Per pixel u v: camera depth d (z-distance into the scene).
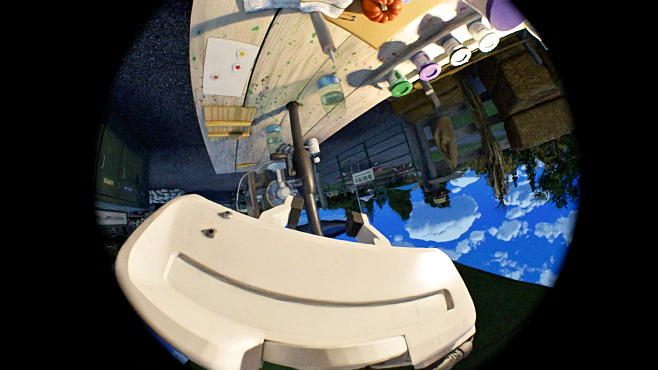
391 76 0.421
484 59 0.687
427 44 0.278
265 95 0.422
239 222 0.063
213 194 5.784
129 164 0.545
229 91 0.337
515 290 0.242
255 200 1.286
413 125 2.225
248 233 0.060
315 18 0.163
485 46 0.182
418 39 0.278
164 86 0.540
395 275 0.063
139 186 0.733
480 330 0.229
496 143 1.081
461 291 0.053
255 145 0.773
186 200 0.054
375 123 2.670
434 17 0.190
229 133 0.539
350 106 0.632
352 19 0.221
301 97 0.492
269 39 0.230
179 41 0.336
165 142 1.143
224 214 0.061
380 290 0.053
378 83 0.482
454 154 1.513
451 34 0.229
